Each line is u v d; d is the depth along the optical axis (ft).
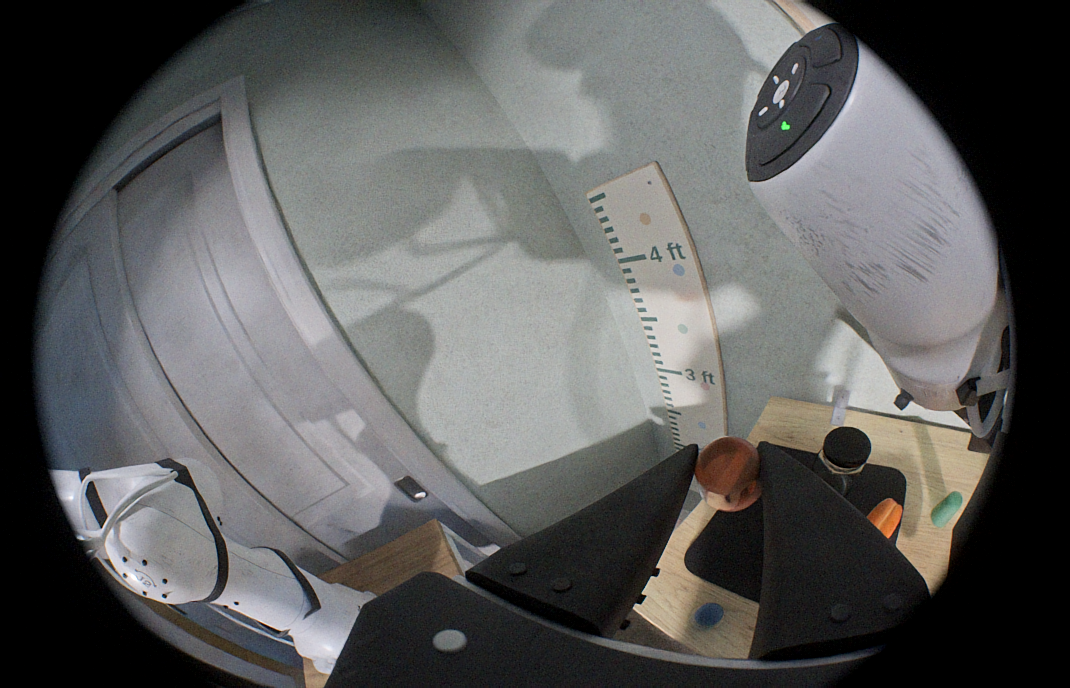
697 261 1.345
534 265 1.869
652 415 2.615
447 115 1.384
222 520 1.000
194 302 0.980
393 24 0.855
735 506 0.888
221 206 0.941
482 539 2.152
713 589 0.603
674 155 1.043
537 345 1.958
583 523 0.227
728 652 0.323
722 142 0.806
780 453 0.265
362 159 1.222
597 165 1.436
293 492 1.396
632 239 1.603
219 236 0.991
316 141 1.043
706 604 0.558
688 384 1.945
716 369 1.651
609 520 0.225
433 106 1.320
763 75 0.391
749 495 0.894
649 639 1.682
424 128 1.342
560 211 1.910
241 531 1.076
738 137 0.729
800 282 0.935
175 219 0.758
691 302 1.541
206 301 1.029
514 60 1.101
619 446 2.533
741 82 0.493
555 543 0.199
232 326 1.164
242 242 1.090
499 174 1.649
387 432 1.502
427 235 1.511
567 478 2.273
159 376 0.814
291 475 1.394
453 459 1.766
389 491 1.735
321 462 1.501
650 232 1.466
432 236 1.526
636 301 1.914
